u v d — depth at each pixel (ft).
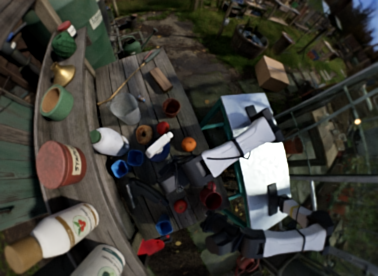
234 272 3.682
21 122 1.626
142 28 5.827
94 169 0.780
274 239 0.685
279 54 6.371
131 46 4.542
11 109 1.351
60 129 0.790
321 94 1.844
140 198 1.773
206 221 1.249
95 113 1.867
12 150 1.213
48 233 0.286
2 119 1.080
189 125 2.098
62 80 0.809
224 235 0.938
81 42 0.995
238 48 5.429
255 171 1.920
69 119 0.818
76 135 0.803
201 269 3.663
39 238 0.239
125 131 1.955
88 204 0.697
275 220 1.771
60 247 0.299
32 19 0.833
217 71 5.595
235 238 0.869
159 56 2.341
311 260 2.261
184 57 5.565
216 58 5.792
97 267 0.411
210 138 4.850
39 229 0.268
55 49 0.738
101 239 0.666
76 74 0.905
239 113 2.101
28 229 2.736
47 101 0.712
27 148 1.653
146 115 2.049
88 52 2.416
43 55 1.968
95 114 1.858
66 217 0.440
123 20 5.842
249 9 6.854
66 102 0.756
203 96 5.193
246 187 1.847
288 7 5.771
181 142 2.025
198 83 5.304
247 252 0.743
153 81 2.196
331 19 3.352
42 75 0.707
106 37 2.715
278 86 5.351
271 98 5.660
